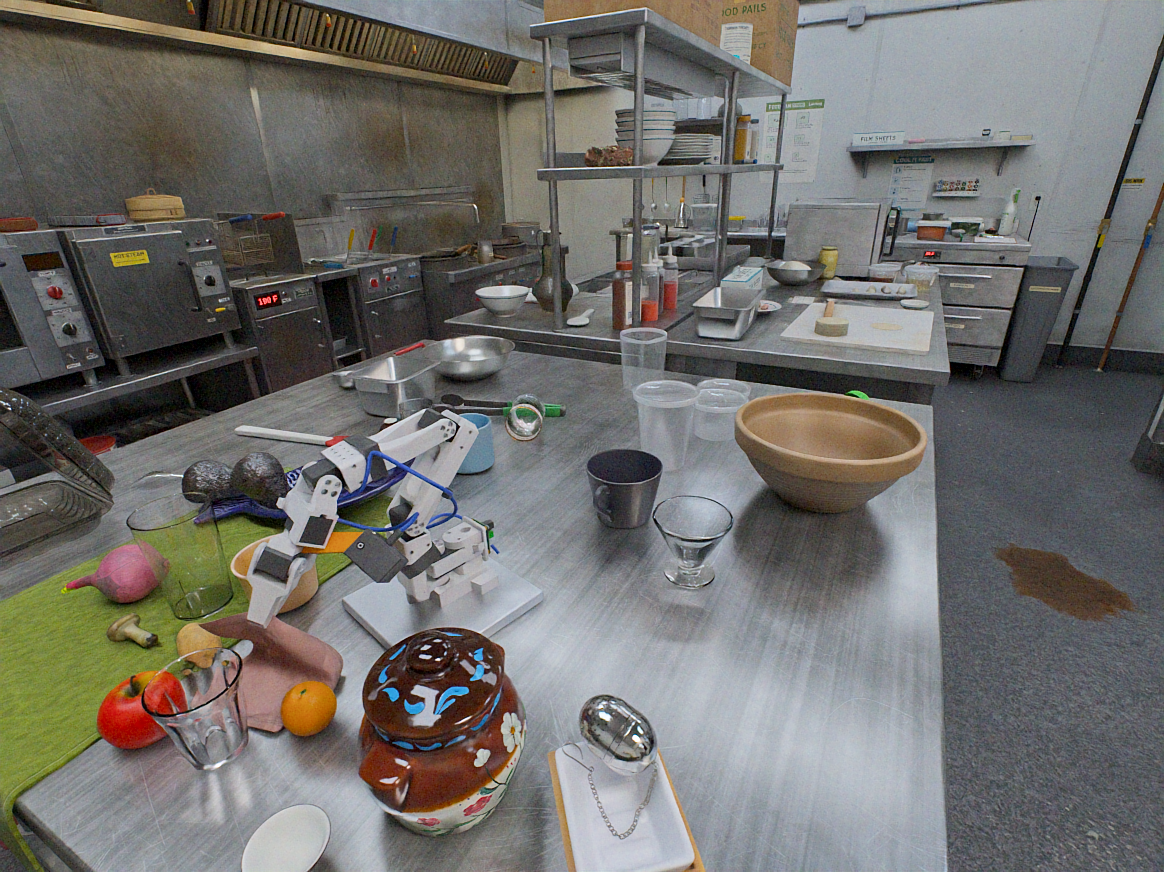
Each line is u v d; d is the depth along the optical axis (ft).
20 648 2.276
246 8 10.185
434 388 4.594
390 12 8.822
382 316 11.636
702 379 5.008
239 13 10.110
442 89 15.477
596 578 2.600
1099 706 5.237
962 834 4.271
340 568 2.691
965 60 12.654
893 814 1.626
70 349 7.419
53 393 7.538
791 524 2.952
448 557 2.344
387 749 1.491
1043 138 12.542
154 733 1.841
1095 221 12.653
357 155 13.519
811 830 1.593
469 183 17.043
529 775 1.759
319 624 2.376
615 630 2.303
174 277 8.185
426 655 1.515
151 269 7.917
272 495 2.985
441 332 12.843
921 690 2.006
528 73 16.657
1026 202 13.068
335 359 10.901
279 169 11.939
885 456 3.156
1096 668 5.627
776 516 3.023
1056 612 6.334
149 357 8.978
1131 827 4.286
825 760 1.779
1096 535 7.604
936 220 12.994
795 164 14.884
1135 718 5.116
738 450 3.737
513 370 5.367
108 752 1.865
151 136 9.875
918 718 1.905
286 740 1.889
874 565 2.635
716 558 2.711
